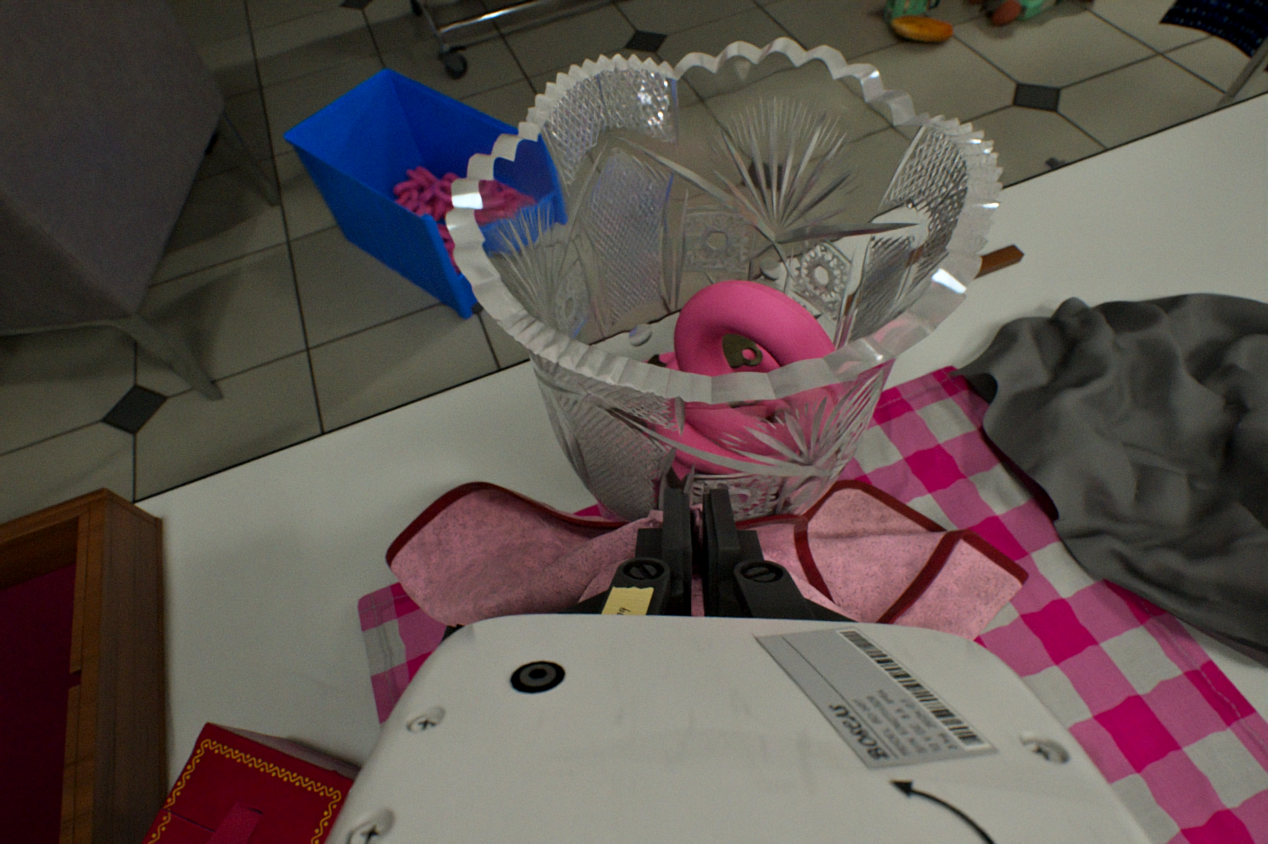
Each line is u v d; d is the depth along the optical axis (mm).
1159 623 279
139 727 280
